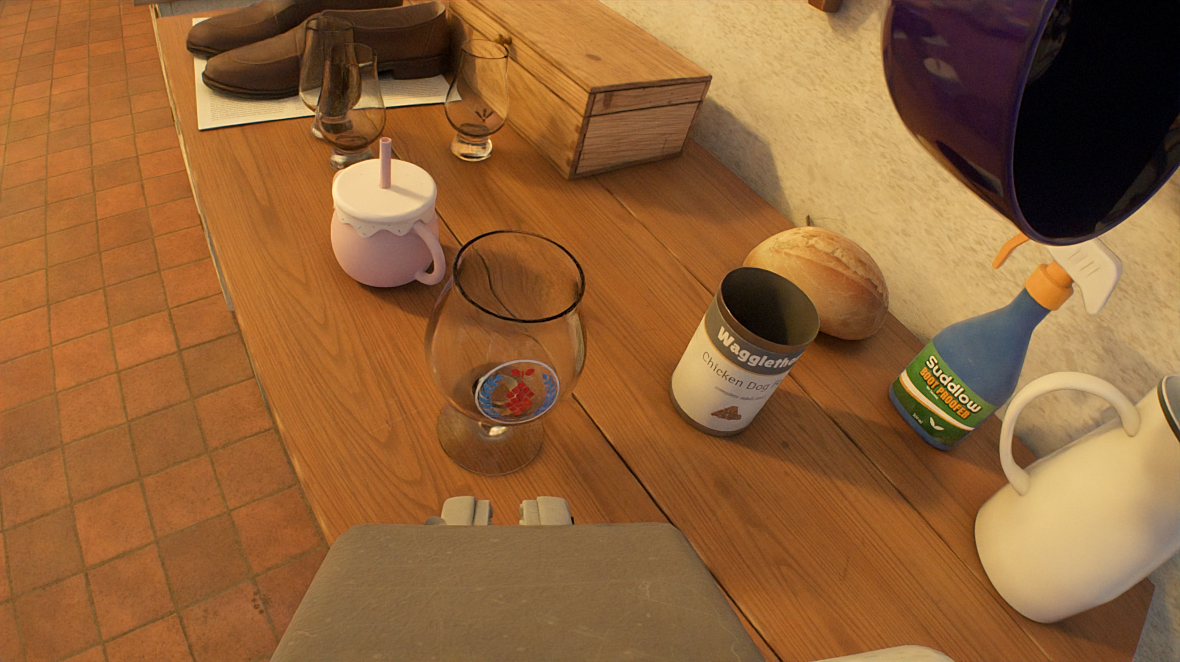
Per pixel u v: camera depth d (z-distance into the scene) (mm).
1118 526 321
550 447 400
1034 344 516
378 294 450
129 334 1306
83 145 1700
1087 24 184
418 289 464
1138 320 432
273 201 488
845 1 556
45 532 950
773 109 673
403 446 371
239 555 1063
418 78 681
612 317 498
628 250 564
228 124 541
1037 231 162
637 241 577
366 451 361
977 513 449
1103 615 409
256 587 1034
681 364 441
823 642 349
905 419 502
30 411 1093
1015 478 395
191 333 1364
